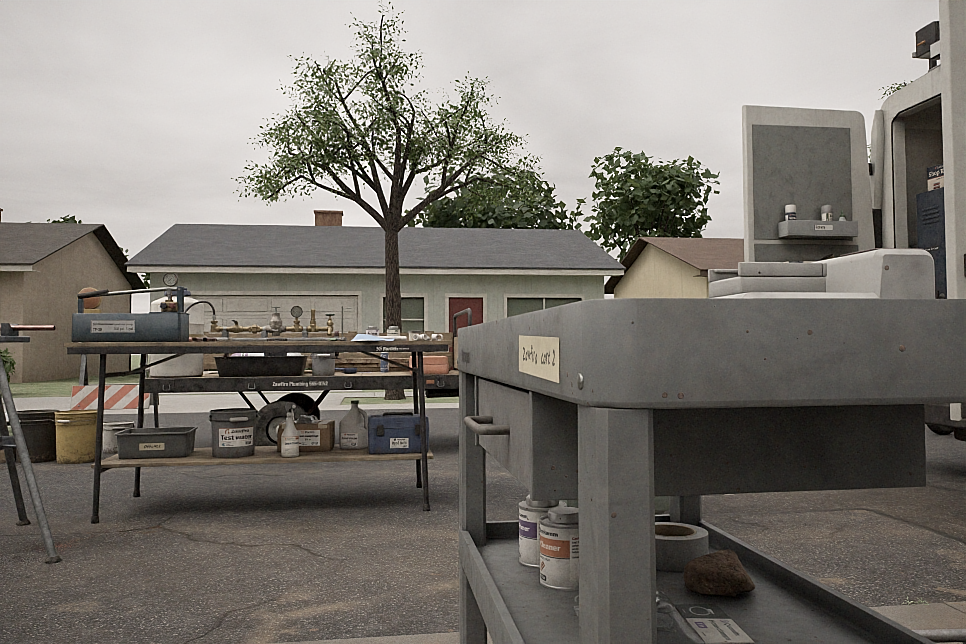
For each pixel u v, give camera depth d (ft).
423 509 12.617
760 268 2.101
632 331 1.677
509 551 4.181
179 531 11.319
